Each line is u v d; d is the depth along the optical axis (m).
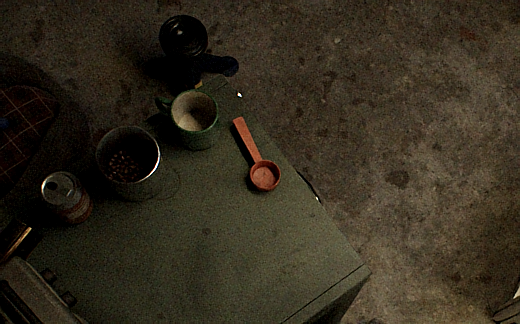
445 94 2.442
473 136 2.427
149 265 1.494
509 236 2.374
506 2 2.546
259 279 1.521
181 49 2.020
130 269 1.487
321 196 2.310
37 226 1.478
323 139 2.348
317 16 2.432
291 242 1.547
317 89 2.380
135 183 1.411
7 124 2.128
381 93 2.410
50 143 2.099
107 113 2.263
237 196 1.550
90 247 1.484
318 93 2.378
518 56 2.511
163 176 1.503
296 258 1.541
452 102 2.440
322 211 1.570
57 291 1.434
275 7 2.416
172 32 2.027
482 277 2.333
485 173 2.406
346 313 2.246
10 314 1.305
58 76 2.264
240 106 1.591
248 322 1.500
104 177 1.517
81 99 2.260
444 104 2.435
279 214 1.555
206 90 1.587
